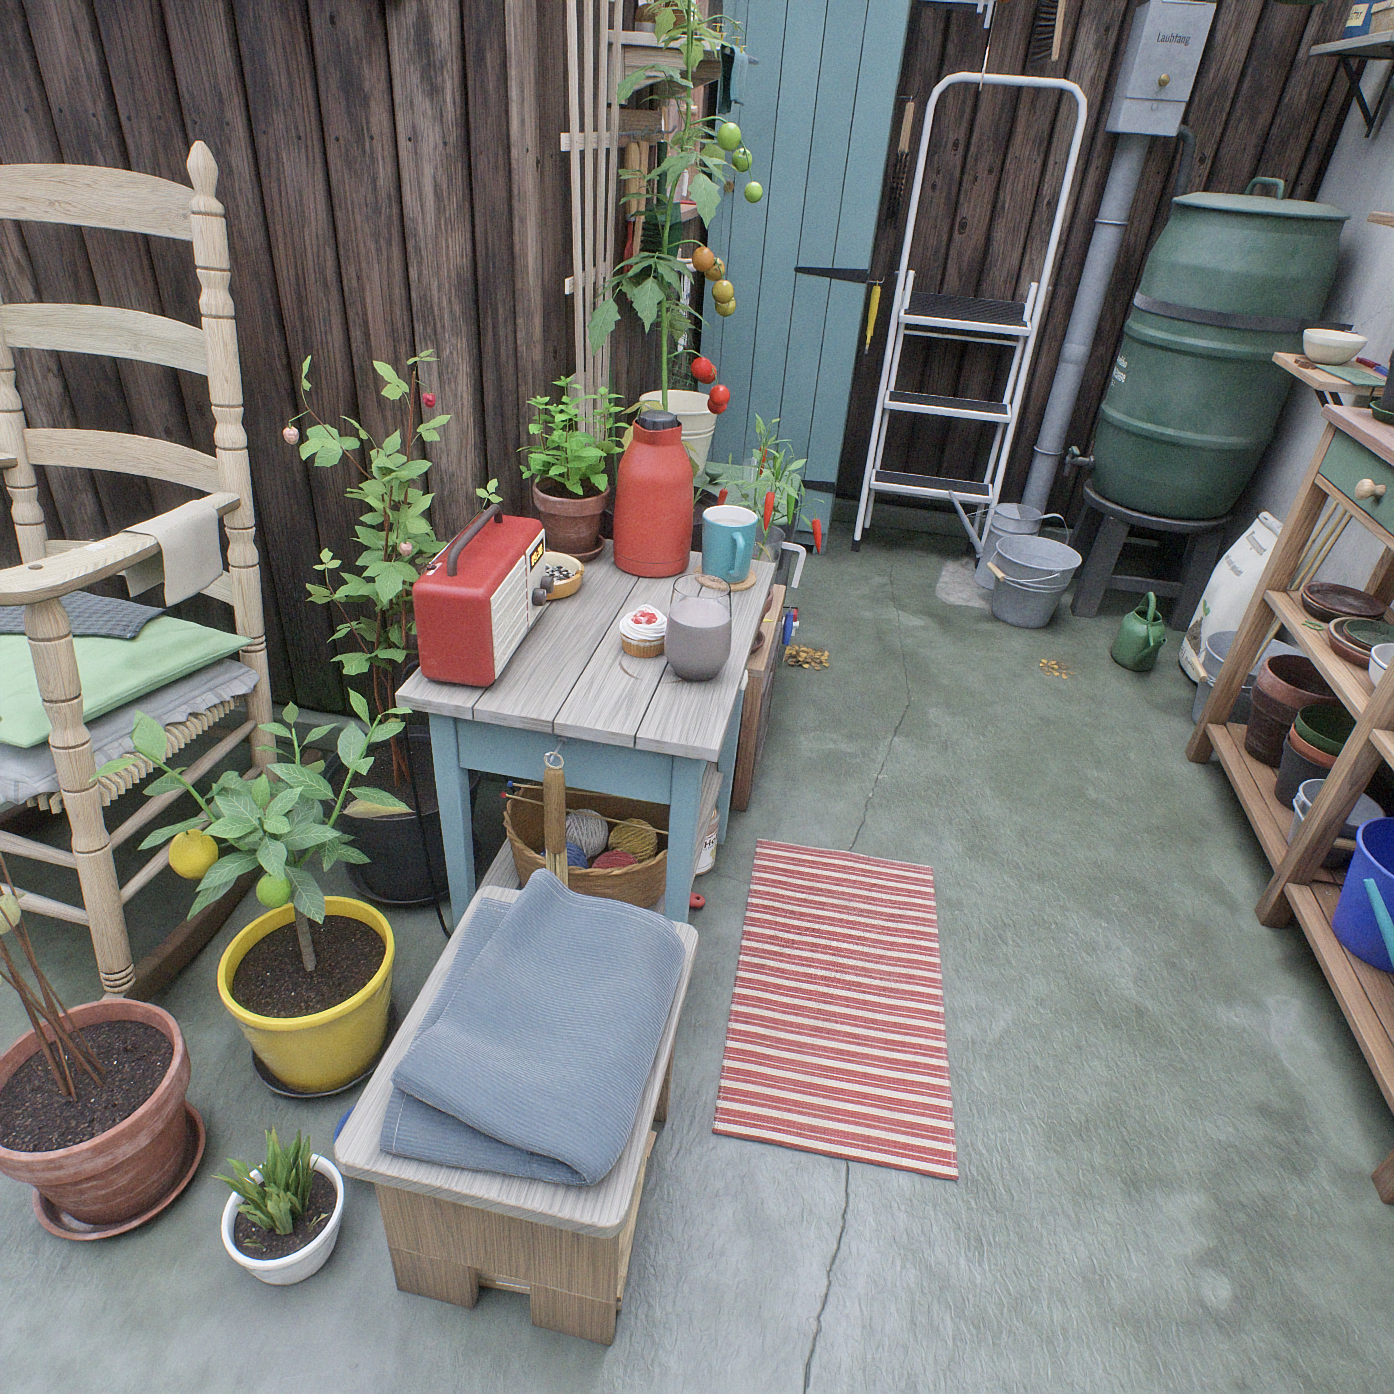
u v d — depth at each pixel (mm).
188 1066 1112
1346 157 2396
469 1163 860
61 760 1117
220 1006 1385
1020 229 2690
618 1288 1060
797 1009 1447
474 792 1528
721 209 2492
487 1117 839
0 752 1171
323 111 1317
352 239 1396
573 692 1136
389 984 1265
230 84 1321
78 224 1349
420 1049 865
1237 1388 1047
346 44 1262
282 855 1034
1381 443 1518
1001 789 1974
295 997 1211
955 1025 1446
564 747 1145
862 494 2941
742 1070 1345
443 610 1061
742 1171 1223
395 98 1290
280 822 992
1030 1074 1379
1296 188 2516
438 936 1528
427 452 1560
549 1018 962
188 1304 1048
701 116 2341
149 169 1402
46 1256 1081
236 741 1495
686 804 1146
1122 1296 1122
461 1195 853
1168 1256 1167
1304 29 2354
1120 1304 1115
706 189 1329
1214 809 1964
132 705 1305
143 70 1331
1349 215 2157
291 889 1100
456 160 1314
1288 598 1842
